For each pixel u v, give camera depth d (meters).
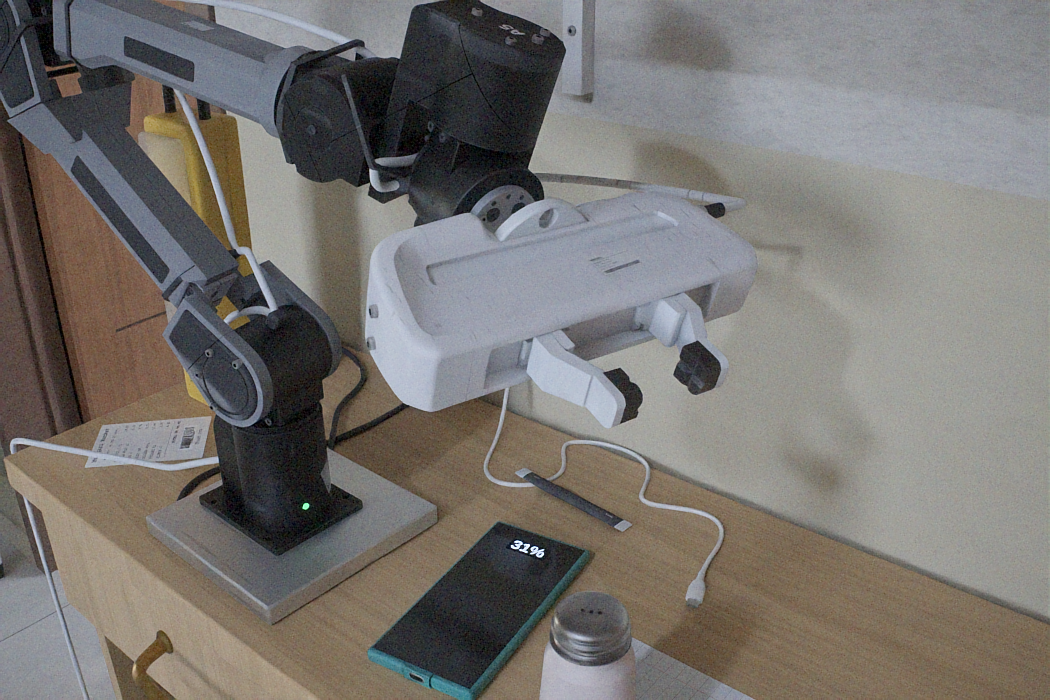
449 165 0.487
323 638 0.611
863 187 0.603
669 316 0.453
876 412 0.651
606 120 0.713
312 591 0.640
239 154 0.792
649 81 0.677
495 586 0.641
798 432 0.698
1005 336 0.576
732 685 0.570
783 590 0.648
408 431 0.846
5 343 1.840
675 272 0.458
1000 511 0.616
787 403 0.696
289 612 0.629
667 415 0.772
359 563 0.668
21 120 0.636
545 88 0.471
